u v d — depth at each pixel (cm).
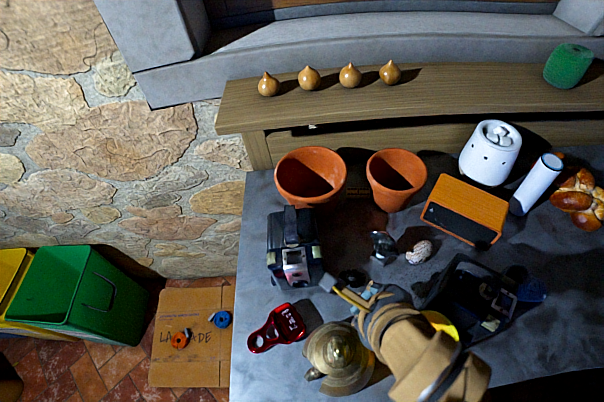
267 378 44.2
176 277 150.0
